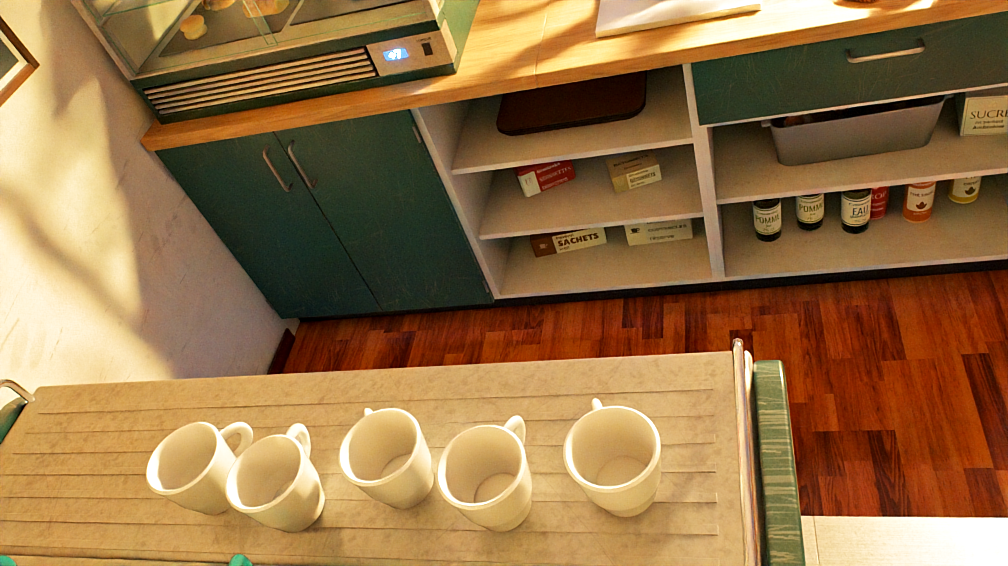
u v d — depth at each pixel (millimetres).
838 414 2020
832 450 1959
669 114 2057
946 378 2001
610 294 2491
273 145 2132
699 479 518
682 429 547
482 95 1881
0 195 1759
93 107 2033
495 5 2105
